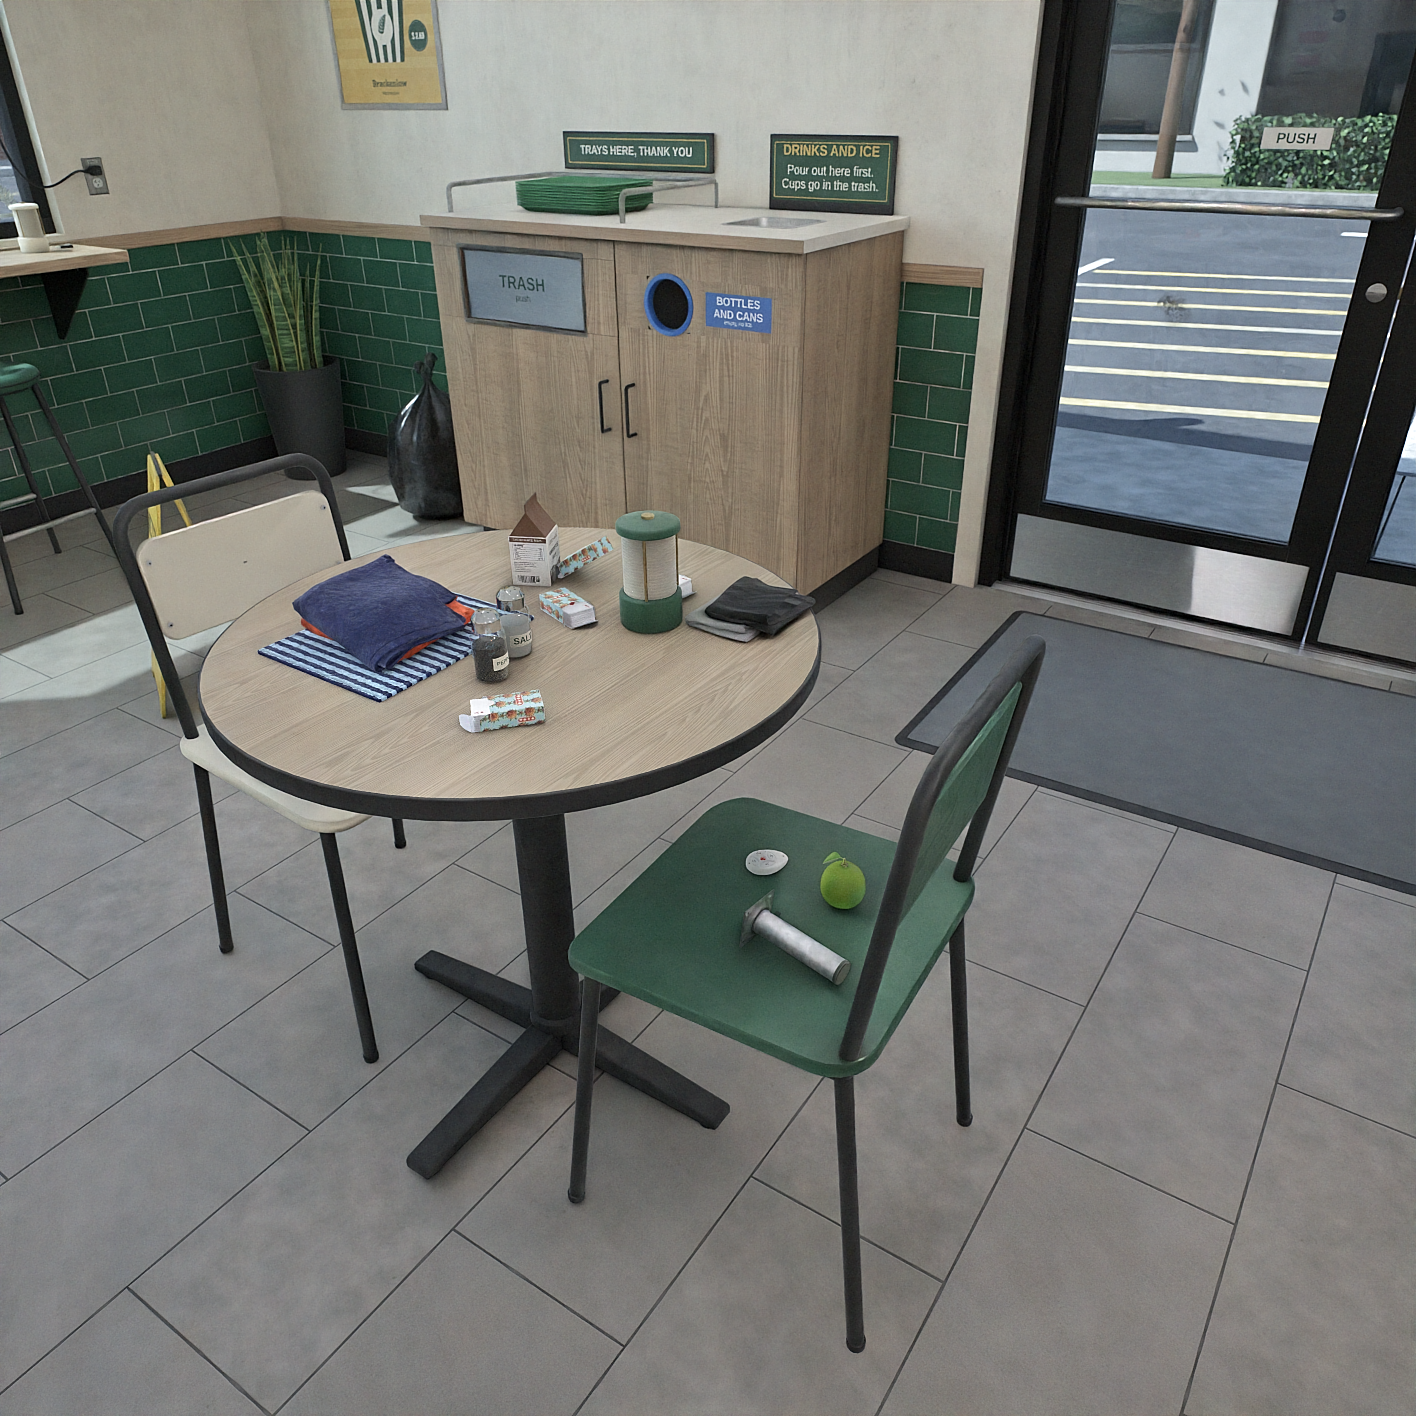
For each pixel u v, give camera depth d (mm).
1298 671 2959
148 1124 1713
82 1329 1431
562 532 1810
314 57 4080
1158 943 2043
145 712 2844
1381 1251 1504
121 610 3401
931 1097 1740
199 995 1955
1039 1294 1457
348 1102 1745
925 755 2619
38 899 2192
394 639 1379
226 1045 1852
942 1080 1770
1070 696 2844
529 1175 1625
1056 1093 1744
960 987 1559
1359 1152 1642
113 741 2719
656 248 2929
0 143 3607
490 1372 1377
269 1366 1387
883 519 3532
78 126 3806
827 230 2840
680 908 1437
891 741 2676
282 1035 1870
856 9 2966
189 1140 1686
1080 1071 1782
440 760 1204
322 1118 1719
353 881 2230
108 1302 1462
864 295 3027
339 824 1630
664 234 2874
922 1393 1349
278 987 1970
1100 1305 1443
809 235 2754
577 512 3477
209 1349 1406
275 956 2040
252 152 4345
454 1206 1581
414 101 3904
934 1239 1528
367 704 1315
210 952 2052
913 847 1031
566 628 1491
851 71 3039
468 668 1392
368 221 4267
